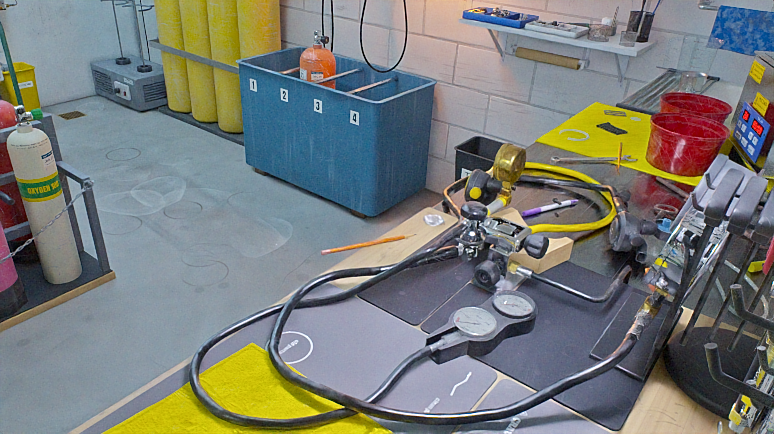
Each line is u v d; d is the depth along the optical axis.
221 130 3.762
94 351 2.020
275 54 3.221
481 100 2.815
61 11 3.939
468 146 2.824
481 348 0.746
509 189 0.966
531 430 0.652
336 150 2.820
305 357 0.735
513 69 2.655
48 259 2.211
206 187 3.126
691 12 2.145
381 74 3.072
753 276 0.989
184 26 3.571
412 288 0.872
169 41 3.748
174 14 3.670
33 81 3.732
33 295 2.206
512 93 2.702
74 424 1.750
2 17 3.676
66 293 2.236
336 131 2.773
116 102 4.212
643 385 0.721
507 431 0.649
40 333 2.085
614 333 0.792
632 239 0.980
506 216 1.010
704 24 2.133
